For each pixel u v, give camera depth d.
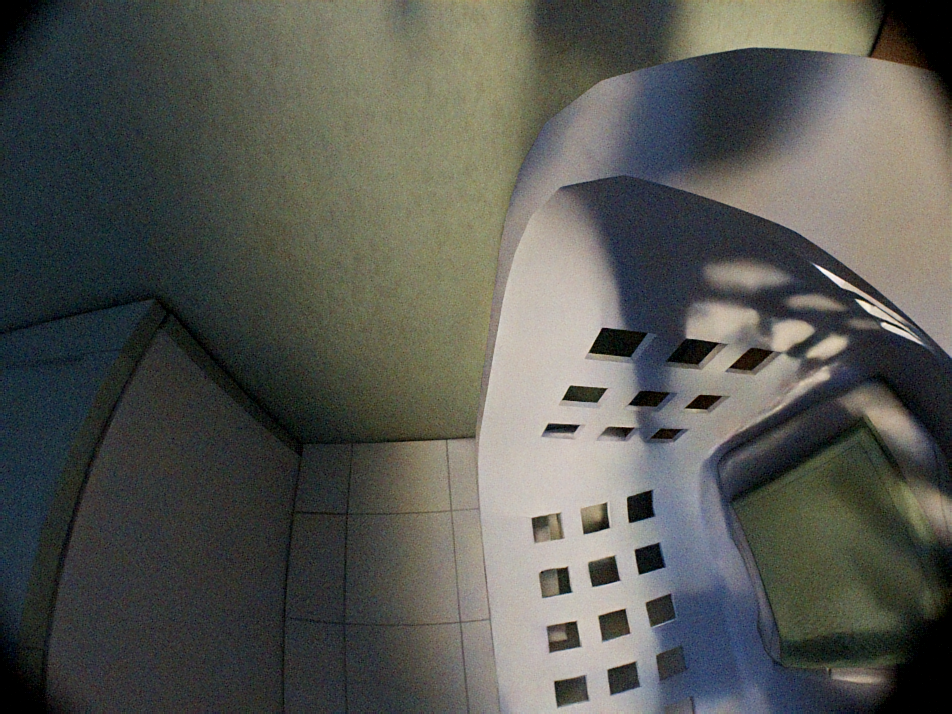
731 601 0.202
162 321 0.194
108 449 0.129
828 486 0.121
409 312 0.240
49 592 0.060
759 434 0.204
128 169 0.111
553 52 0.105
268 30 0.083
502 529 0.301
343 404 0.351
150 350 0.176
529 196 0.091
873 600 0.064
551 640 0.260
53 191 0.098
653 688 0.174
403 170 0.151
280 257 0.185
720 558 0.233
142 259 0.161
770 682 0.120
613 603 0.239
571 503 0.300
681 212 0.056
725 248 0.076
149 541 0.144
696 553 0.249
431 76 0.113
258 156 0.130
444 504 0.396
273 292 0.207
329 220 0.169
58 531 0.080
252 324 0.231
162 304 0.197
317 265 0.194
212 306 0.208
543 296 0.141
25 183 0.084
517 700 0.192
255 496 0.298
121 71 0.071
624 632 0.278
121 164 0.107
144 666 0.094
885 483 0.080
